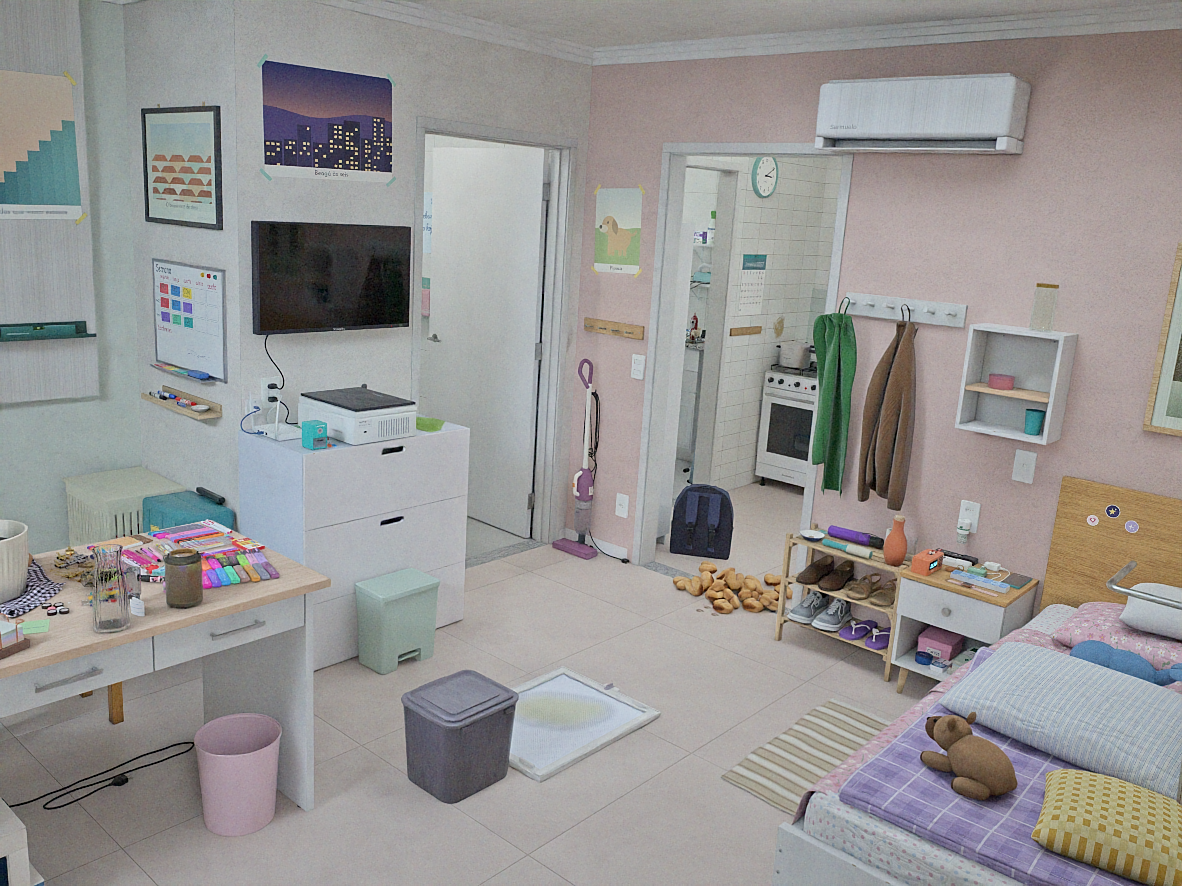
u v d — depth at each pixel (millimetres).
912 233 3995
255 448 3819
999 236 3771
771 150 4358
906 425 3963
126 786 3026
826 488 4390
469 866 2760
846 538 4272
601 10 3966
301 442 3766
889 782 2393
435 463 4074
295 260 3857
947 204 3886
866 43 4002
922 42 3852
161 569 2729
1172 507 3462
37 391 4100
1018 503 3853
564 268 5105
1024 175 3683
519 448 5437
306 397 3968
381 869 2725
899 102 3769
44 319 4066
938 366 3994
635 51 4742
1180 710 2584
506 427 5491
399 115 4175
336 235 3973
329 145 3954
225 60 3640
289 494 3697
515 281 5295
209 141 3770
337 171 4004
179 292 4084
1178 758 2433
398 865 2746
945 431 4009
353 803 3013
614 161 4963
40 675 2278
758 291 6550
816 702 3835
